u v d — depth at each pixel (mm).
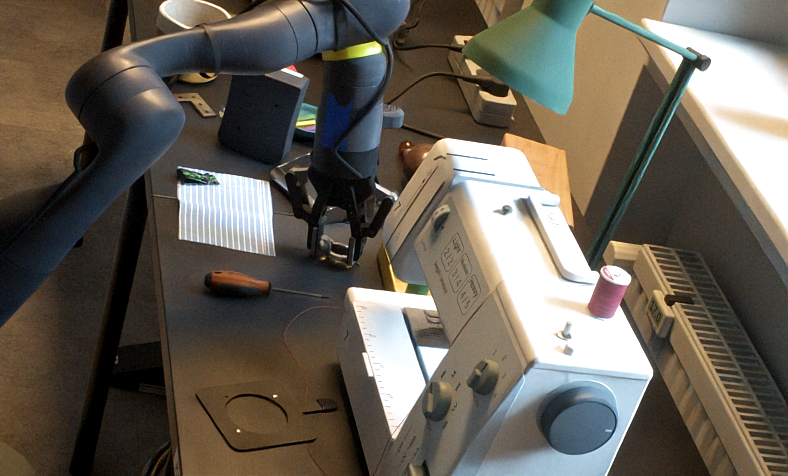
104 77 1594
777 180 1834
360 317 1713
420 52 2533
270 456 1627
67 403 2792
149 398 2863
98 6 4105
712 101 1973
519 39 1551
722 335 2042
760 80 2074
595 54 2354
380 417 1600
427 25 2629
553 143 2470
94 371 2527
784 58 2165
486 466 1431
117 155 1599
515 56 1544
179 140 2103
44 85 3692
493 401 1399
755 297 2113
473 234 1533
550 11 1556
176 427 1627
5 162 3378
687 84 1809
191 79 2232
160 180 2008
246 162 2102
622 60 2261
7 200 1683
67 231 1666
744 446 1863
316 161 1867
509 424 1406
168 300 1802
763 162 1864
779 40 2205
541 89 1547
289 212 2027
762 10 2173
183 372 1702
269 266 1913
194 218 1953
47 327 2953
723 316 2083
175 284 1831
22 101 3606
